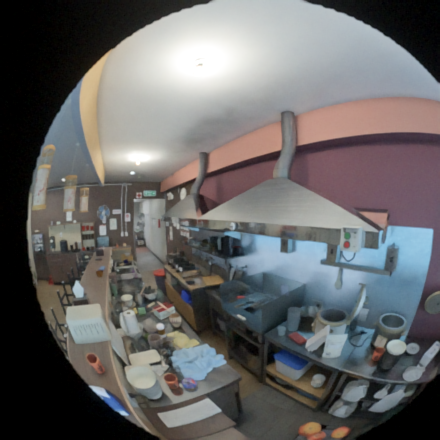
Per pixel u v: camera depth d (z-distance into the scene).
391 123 0.909
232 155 2.283
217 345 2.153
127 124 1.315
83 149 0.929
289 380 1.225
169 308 1.546
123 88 0.724
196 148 2.481
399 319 1.004
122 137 1.575
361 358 0.914
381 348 0.877
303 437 0.581
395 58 0.360
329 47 0.544
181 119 1.519
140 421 0.157
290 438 0.610
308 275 1.764
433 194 0.856
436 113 0.544
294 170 1.815
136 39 0.251
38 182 0.312
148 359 0.863
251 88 1.104
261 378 1.476
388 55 0.375
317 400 1.038
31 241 1.300
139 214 9.070
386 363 0.688
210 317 2.444
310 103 1.276
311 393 1.017
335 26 0.323
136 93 0.866
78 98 0.282
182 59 0.656
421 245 0.964
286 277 1.970
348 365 0.880
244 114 1.548
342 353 1.028
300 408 1.040
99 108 0.802
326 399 1.063
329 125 1.304
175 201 4.442
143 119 1.326
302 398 1.121
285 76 0.932
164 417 0.383
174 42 0.463
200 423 0.432
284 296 1.565
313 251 1.715
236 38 0.540
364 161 1.280
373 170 1.233
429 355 0.498
